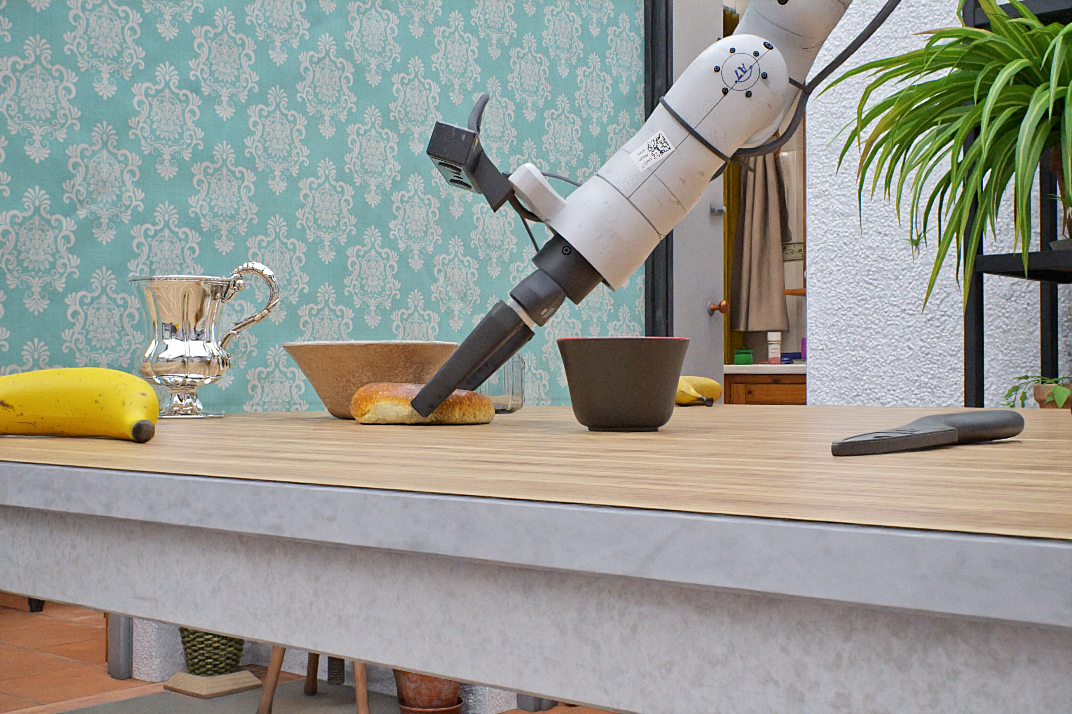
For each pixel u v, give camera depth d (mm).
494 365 1061
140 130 1274
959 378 2460
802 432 844
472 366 950
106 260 1245
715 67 965
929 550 296
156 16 1289
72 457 569
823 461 542
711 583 332
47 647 4036
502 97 1669
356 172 1483
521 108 1696
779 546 320
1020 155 1831
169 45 1300
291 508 434
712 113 968
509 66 1680
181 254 1308
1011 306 2401
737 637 339
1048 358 2292
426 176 1566
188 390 1164
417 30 1557
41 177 1196
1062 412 1375
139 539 505
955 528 296
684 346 857
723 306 3789
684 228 3723
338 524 420
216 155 1340
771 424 998
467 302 1617
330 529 422
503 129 1670
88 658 3875
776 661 332
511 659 387
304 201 1426
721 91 965
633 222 979
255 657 3788
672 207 987
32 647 4035
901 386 2534
